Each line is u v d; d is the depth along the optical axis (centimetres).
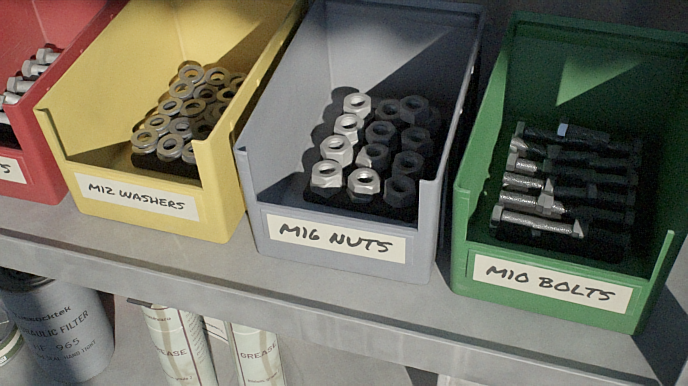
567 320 58.5
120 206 65.7
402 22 70.7
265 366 86.7
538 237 61.9
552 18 66.0
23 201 70.0
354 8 70.3
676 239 49.2
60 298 87.1
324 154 68.5
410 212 64.8
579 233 60.7
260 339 83.1
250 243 65.3
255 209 60.0
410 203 64.9
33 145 64.1
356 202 65.9
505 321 58.7
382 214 65.6
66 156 65.3
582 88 69.5
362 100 73.1
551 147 66.9
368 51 73.8
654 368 55.4
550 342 57.3
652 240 60.8
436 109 71.4
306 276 62.6
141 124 75.7
